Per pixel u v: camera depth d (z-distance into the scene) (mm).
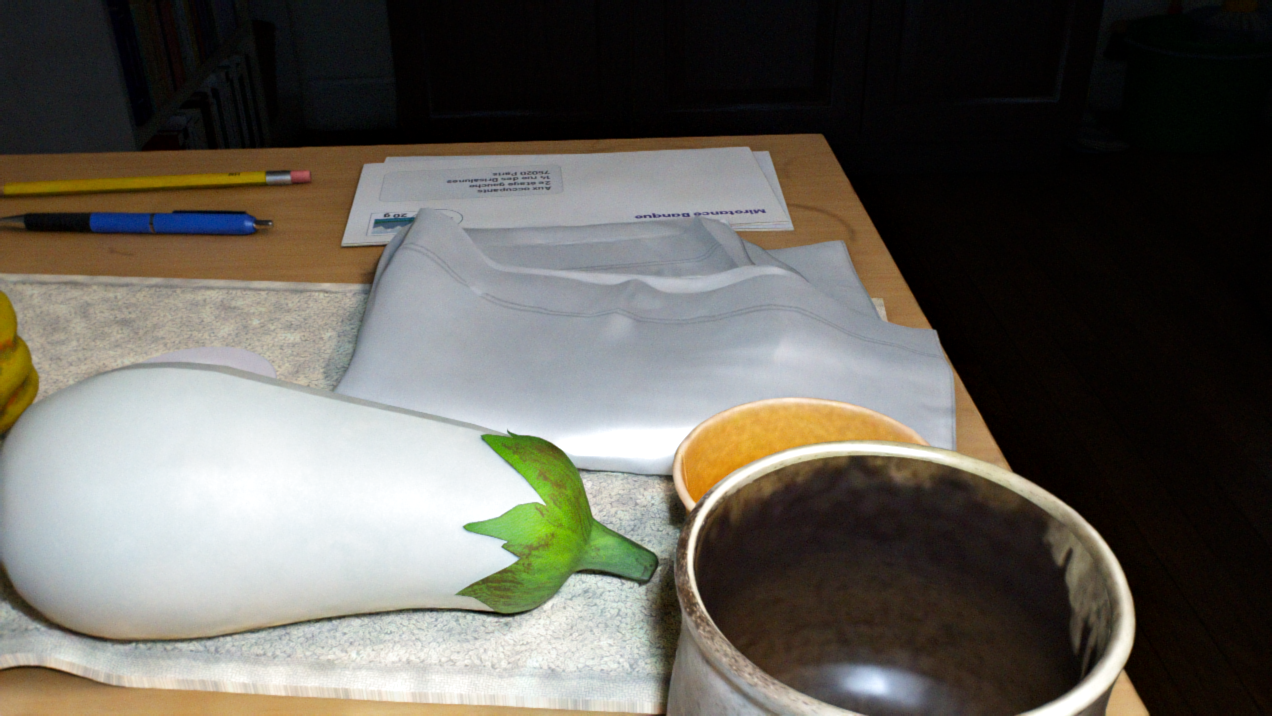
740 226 578
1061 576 243
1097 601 229
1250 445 1712
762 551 266
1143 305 2098
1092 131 2787
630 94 2495
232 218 572
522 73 2461
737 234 550
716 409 390
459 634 327
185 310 499
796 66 2485
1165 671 1323
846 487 267
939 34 2467
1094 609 229
